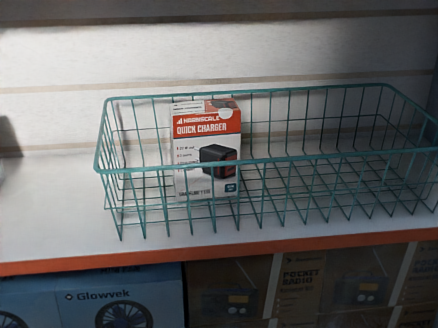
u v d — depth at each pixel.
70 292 0.732
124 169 0.550
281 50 0.784
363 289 0.816
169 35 0.750
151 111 0.806
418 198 0.644
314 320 0.837
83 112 0.792
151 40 0.751
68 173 0.766
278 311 0.816
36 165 0.789
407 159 0.804
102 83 0.773
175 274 0.756
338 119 0.858
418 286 0.829
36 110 0.781
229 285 0.774
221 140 0.649
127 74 0.771
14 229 0.637
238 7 0.743
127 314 0.766
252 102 0.822
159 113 0.810
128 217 0.660
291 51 0.787
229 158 0.665
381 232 0.630
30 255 0.590
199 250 0.606
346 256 0.776
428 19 0.790
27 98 0.770
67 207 0.682
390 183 0.737
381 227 0.639
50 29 0.724
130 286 0.739
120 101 0.791
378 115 0.828
